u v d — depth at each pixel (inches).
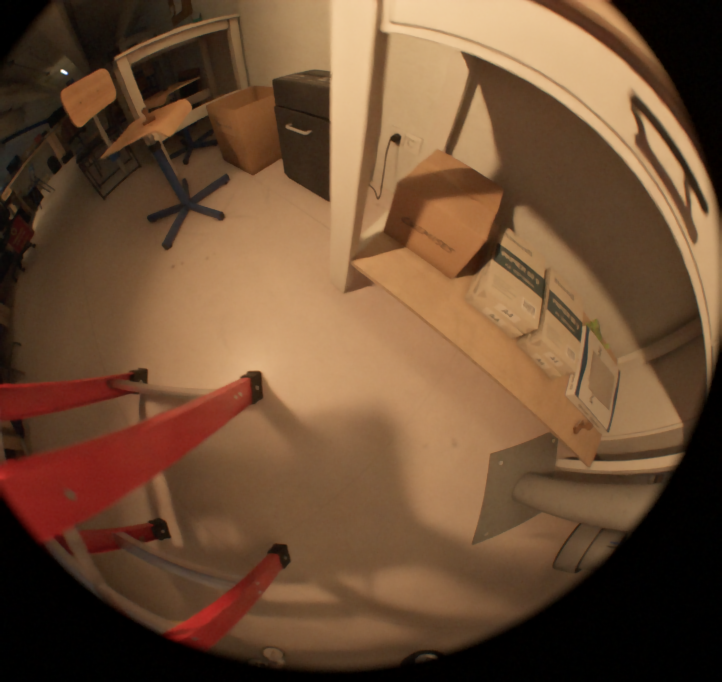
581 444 11.82
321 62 28.95
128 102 33.19
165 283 33.53
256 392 24.61
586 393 13.96
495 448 21.01
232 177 46.37
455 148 27.03
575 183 15.47
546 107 12.66
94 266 35.49
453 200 19.52
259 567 9.10
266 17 23.84
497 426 22.66
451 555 12.11
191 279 33.92
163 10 26.20
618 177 9.18
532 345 17.82
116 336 28.37
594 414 12.10
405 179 20.67
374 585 10.40
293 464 21.87
